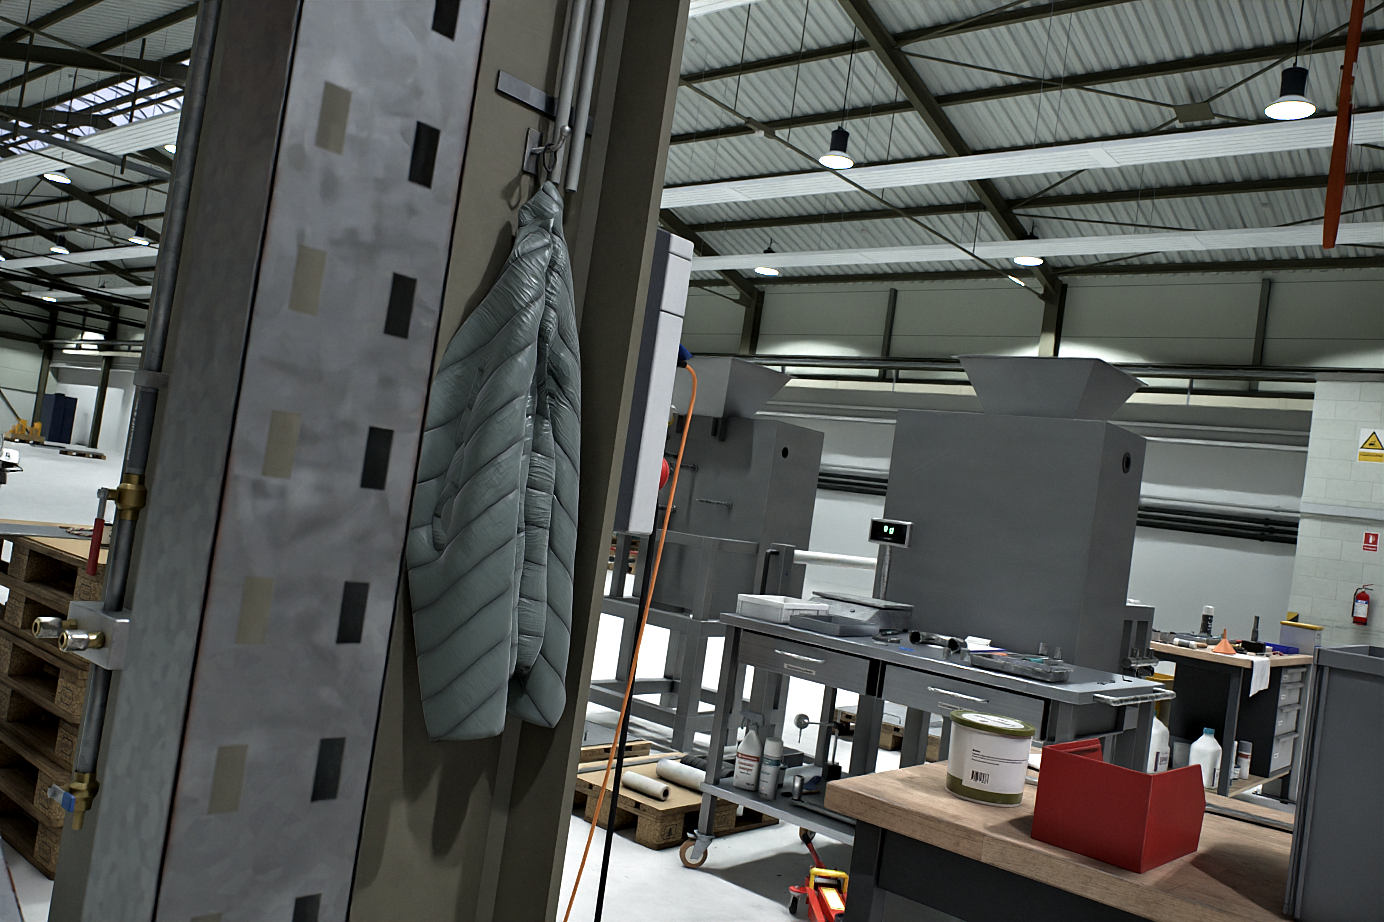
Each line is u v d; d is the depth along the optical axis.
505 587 1.626
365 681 0.535
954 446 4.346
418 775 1.722
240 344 0.476
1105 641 4.153
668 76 1.815
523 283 1.691
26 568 3.359
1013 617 4.104
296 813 0.513
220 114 0.516
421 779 1.727
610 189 1.871
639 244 1.810
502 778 1.844
